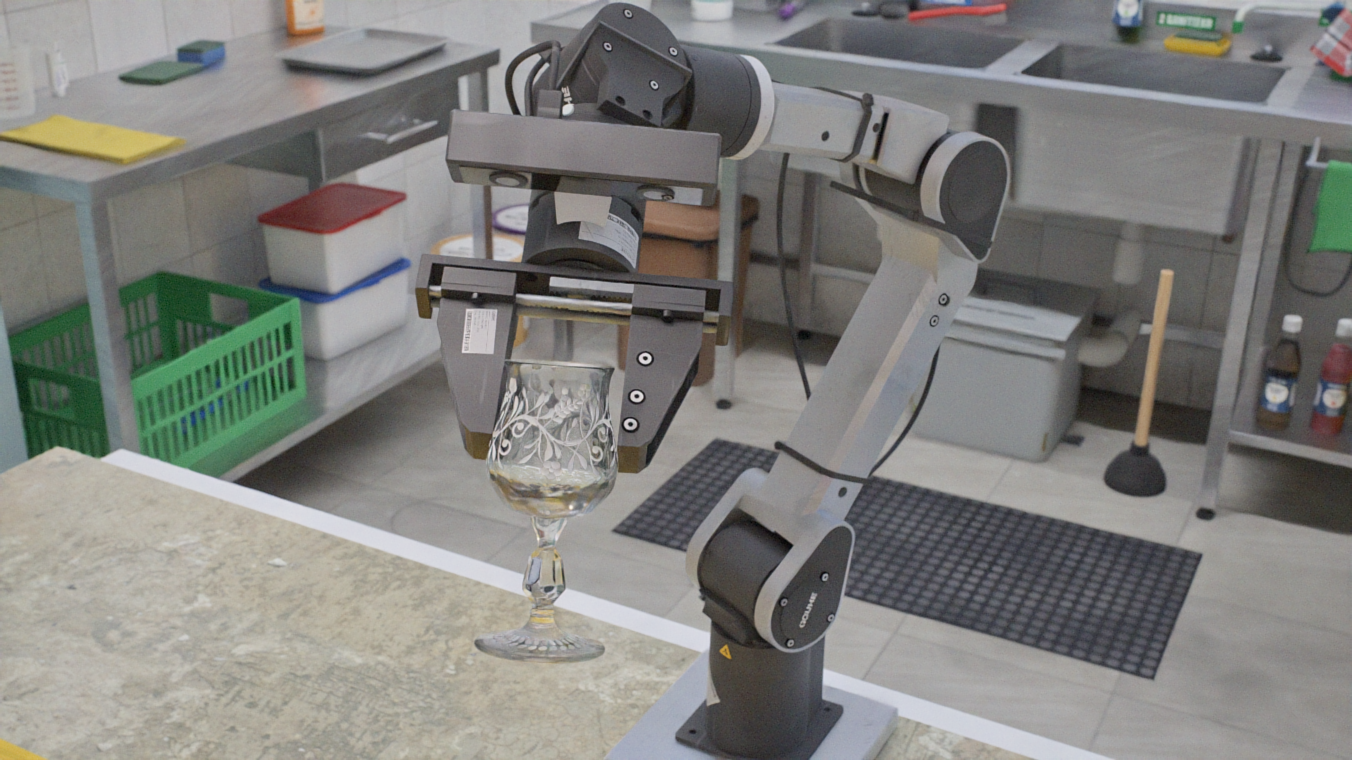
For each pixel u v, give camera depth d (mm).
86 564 1290
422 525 3215
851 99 908
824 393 1013
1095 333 3865
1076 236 3799
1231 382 3162
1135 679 2757
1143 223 3191
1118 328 3645
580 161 702
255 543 1327
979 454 3565
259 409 3115
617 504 3312
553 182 714
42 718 1098
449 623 1219
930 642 2854
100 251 2541
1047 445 3509
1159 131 3100
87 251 2543
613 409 3748
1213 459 3237
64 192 2493
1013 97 3124
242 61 3263
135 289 3226
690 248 3714
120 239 3300
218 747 1072
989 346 3464
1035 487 3420
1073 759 1083
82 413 2815
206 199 3508
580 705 1124
